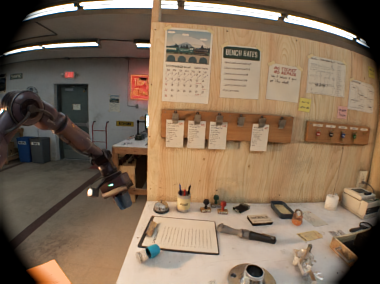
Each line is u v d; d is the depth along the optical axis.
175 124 0.951
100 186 0.530
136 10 1.998
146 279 0.521
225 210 0.939
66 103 4.694
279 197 1.070
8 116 0.286
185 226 0.809
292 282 0.509
